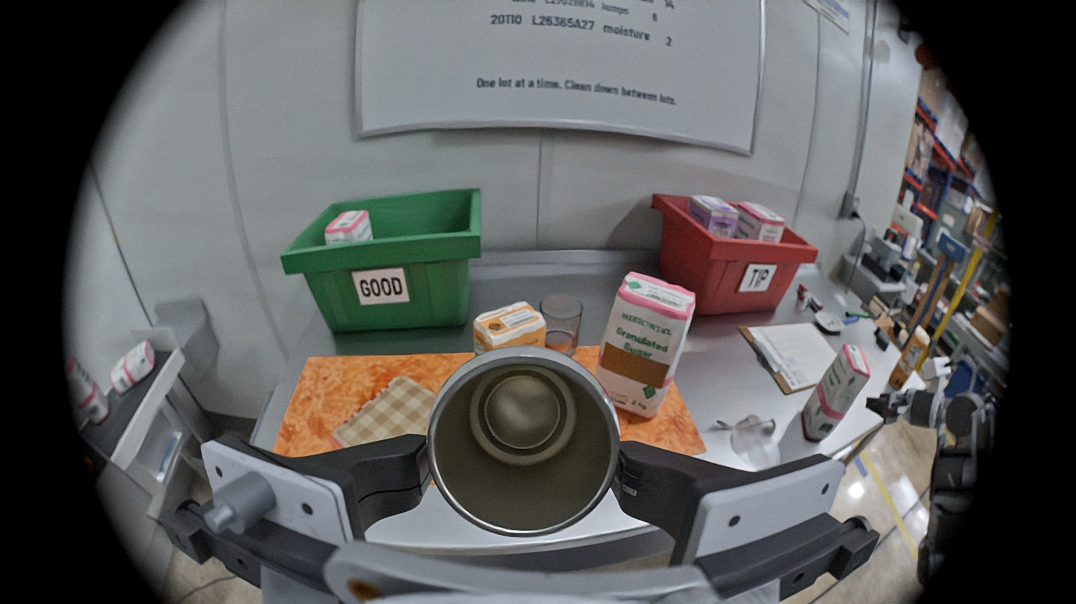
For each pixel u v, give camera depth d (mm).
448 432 149
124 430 393
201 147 569
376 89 637
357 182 785
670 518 90
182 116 477
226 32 387
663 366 475
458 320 727
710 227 731
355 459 86
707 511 51
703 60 661
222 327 951
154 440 503
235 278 856
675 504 89
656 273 966
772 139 817
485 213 895
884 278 929
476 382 206
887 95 637
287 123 636
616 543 921
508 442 208
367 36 544
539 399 211
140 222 596
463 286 677
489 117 731
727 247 651
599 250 973
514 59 650
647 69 683
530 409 208
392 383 590
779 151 842
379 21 526
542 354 113
